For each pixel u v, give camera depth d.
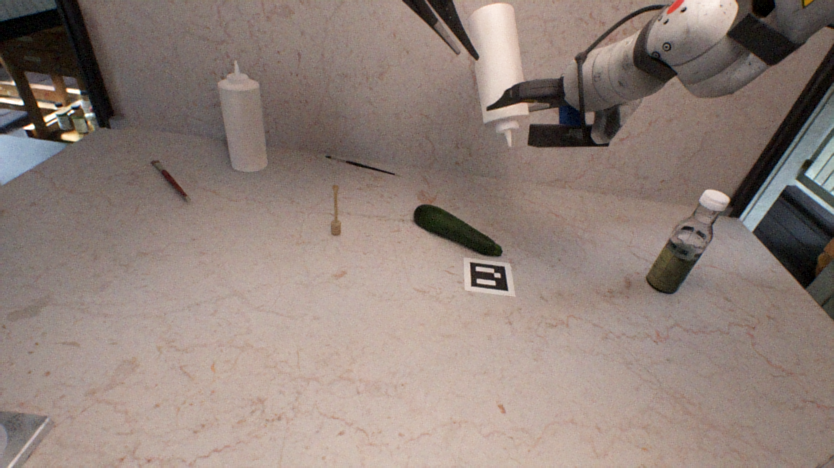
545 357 0.672
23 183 0.859
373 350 0.642
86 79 1.003
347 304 0.709
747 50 0.384
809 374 0.711
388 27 0.918
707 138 1.017
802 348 0.758
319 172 1.035
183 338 0.618
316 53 0.960
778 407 0.650
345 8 0.901
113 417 0.517
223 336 0.629
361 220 0.900
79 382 0.546
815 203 3.140
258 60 0.978
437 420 0.566
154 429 0.512
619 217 1.041
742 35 0.370
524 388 0.622
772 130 0.995
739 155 1.037
